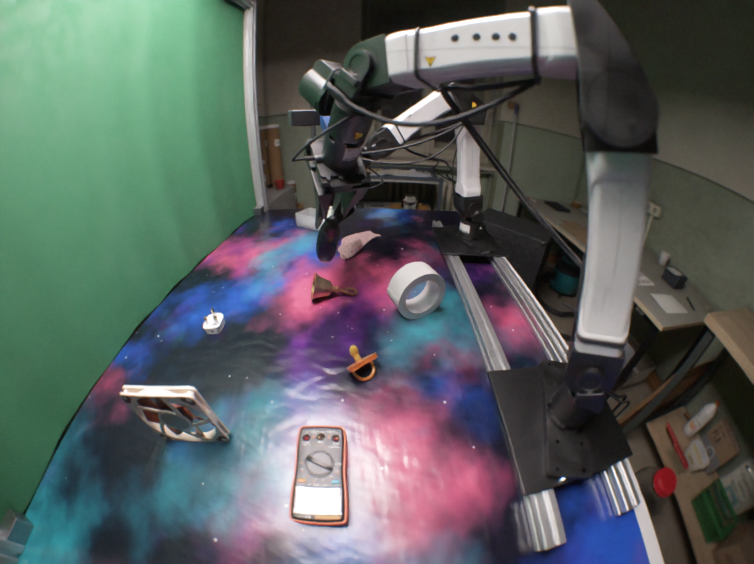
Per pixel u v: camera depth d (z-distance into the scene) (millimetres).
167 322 483
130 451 227
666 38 601
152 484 199
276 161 1788
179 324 482
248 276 659
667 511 409
